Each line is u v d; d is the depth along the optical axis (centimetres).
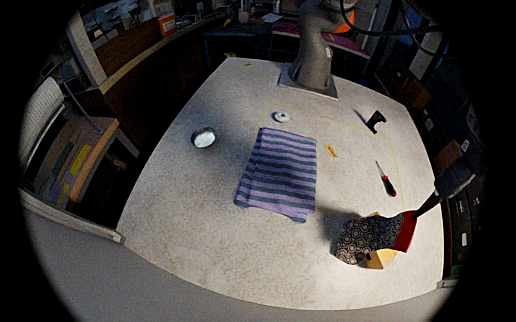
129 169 100.9
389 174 48.0
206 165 48.9
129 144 65.9
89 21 151.8
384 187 45.3
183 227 39.2
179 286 26.5
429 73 82.6
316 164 47.4
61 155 41.7
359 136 56.8
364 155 52.0
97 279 11.6
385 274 30.6
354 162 50.3
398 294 25.8
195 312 17.6
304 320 21.8
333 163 49.9
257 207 42.5
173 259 34.6
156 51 67.3
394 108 71.4
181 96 109.1
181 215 40.9
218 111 61.4
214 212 41.7
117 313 8.2
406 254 32.4
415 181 46.2
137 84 64.5
